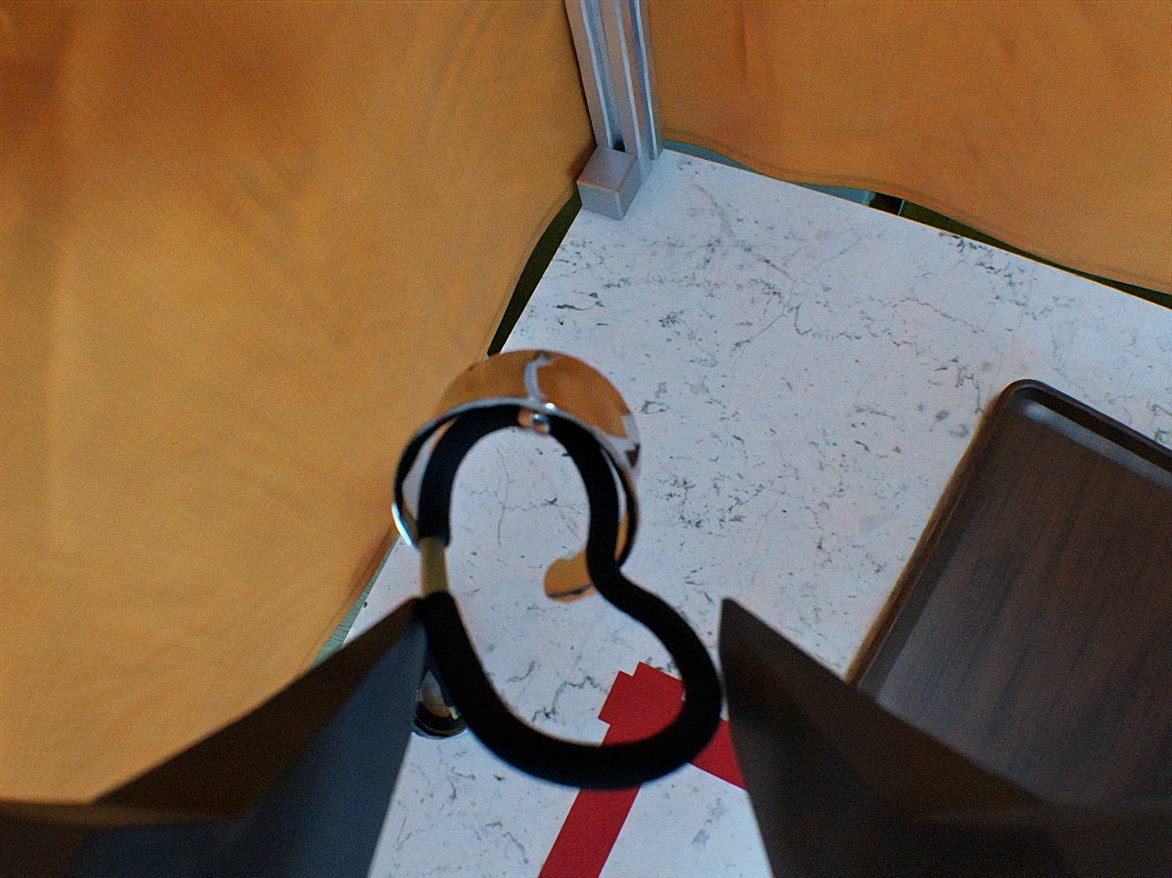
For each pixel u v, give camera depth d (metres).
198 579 0.283
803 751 0.087
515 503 0.401
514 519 0.398
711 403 0.402
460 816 0.350
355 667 0.097
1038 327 0.385
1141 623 0.322
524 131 0.392
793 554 0.367
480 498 0.406
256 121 0.224
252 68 0.215
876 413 0.385
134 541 0.246
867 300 0.408
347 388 0.316
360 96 0.265
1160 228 0.340
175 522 0.260
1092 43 0.277
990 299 0.396
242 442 0.274
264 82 0.221
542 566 0.387
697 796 0.336
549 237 1.401
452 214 0.354
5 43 0.146
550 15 0.359
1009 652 0.329
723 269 0.430
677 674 0.357
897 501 0.367
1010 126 0.339
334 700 0.089
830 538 0.367
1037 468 0.356
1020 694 0.322
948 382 0.384
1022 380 0.359
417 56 0.291
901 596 0.335
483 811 0.349
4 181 0.161
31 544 0.210
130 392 0.221
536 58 0.369
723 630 0.120
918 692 0.331
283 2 0.216
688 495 0.387
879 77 0.354
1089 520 0.342
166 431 0.240
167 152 0.198
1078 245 0.376
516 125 0.383
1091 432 0.354
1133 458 0.347
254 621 0.328
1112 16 0.262
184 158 0.204
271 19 0.214
